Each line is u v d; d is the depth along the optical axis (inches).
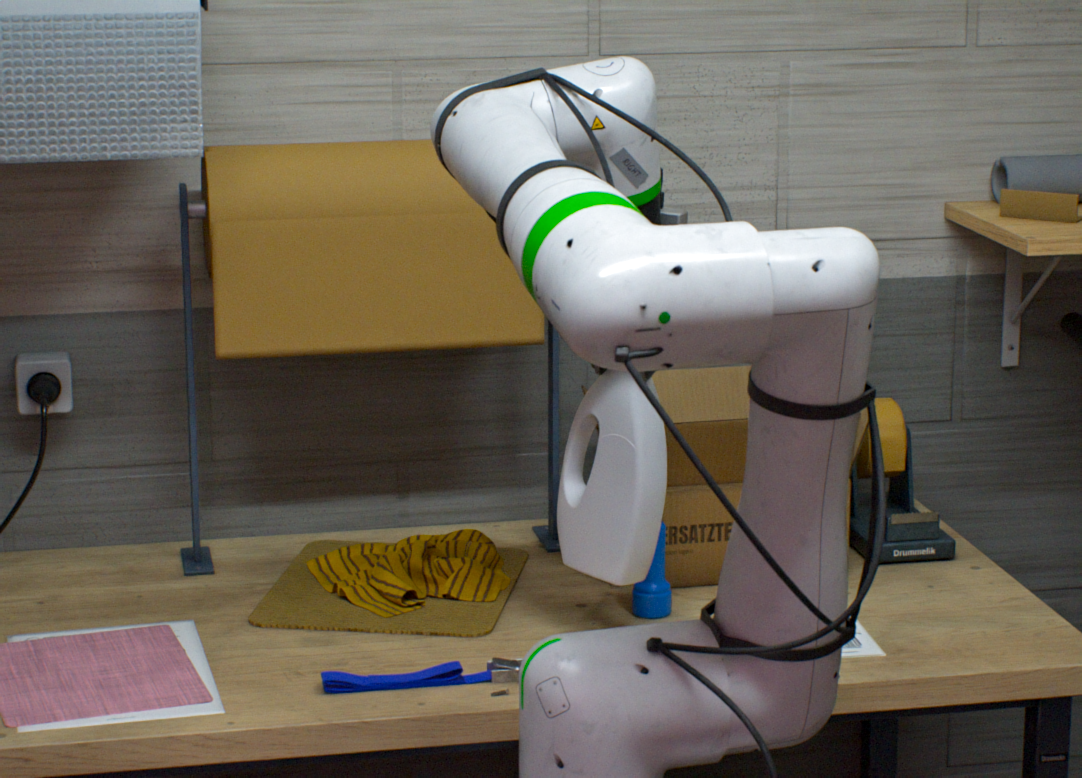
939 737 130.87
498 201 88.25
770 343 81.72
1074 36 122.90
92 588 112.45
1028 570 129.49
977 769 131.80
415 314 112.38
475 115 92.63
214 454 119.06
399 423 120.58
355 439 120.32
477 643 105.03
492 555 113.44
